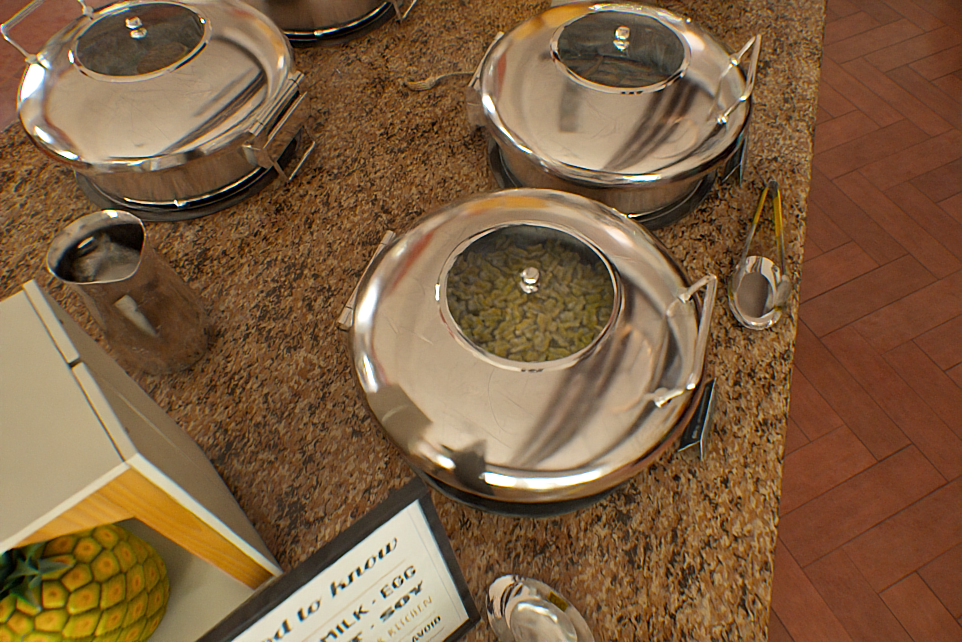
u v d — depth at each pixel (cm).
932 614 154.5
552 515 76.6
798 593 157.4
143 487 46.2
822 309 202.8
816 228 221.0
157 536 75.1
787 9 133.3
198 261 98.6
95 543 59.6
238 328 91.8
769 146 111.1
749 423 83.1
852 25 284.8
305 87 104.2
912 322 199.8
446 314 69.3
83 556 58.1
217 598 71.4
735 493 78.1
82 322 92.7
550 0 136.0
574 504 77.2
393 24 131.8
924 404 184.6
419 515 50.7
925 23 285.0
